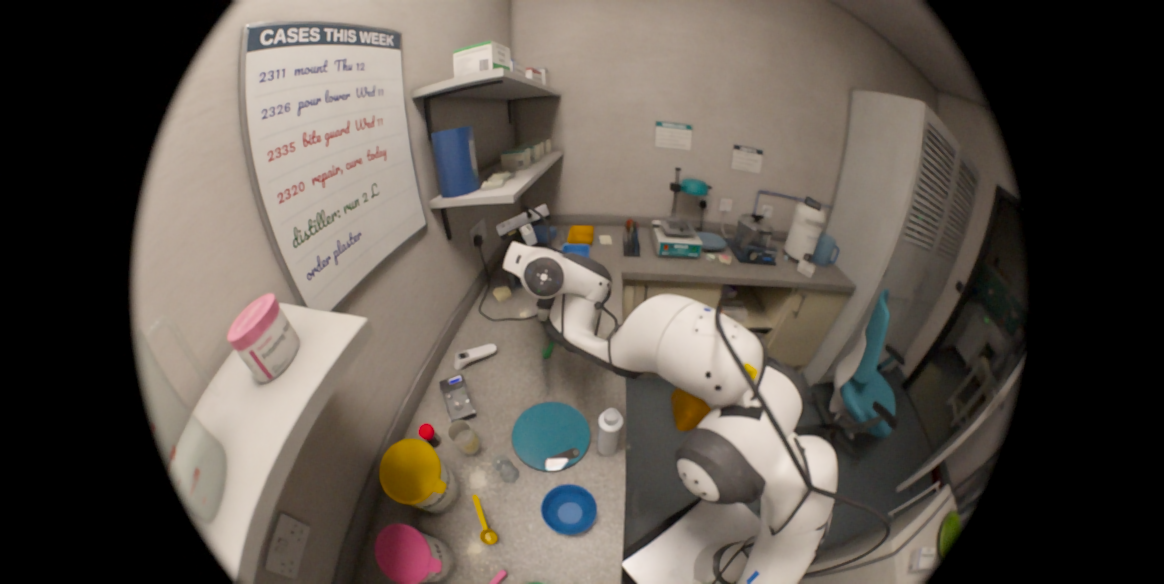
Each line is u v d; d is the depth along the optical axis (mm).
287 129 216
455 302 940
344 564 226
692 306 322
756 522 499
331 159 340
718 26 895
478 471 540
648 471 1287
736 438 232
